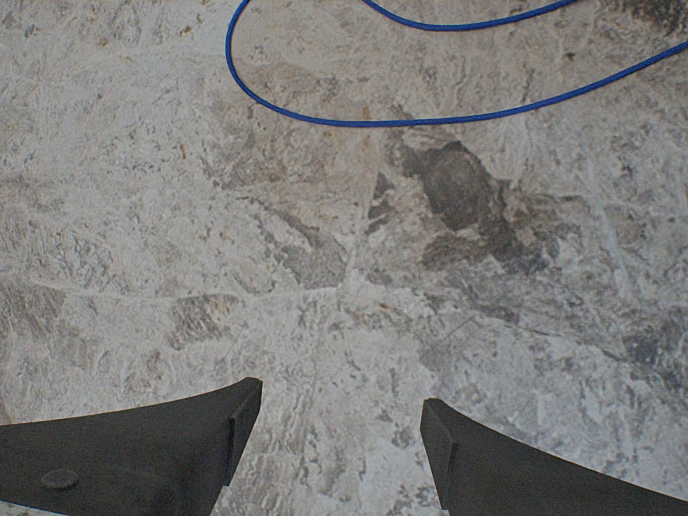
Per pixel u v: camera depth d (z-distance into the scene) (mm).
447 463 92
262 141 244
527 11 208
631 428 191
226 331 247
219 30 253
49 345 283
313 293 234
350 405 227
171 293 257
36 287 287
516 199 208
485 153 212
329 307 231
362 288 227
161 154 261
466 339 213
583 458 197
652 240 191
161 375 258
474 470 79
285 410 236
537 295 204
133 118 268
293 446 235
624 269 194
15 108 298
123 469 59
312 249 234
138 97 267
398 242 222
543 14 206
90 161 276
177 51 261
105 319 270
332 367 230
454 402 213
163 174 261
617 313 195
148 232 262
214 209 251
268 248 241
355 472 225
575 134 201
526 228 206
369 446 224
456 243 215
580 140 201
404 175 222
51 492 51
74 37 285
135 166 266
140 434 73
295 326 236
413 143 222
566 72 203
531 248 206
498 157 211
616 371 194
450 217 216
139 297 263
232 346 246
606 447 194
